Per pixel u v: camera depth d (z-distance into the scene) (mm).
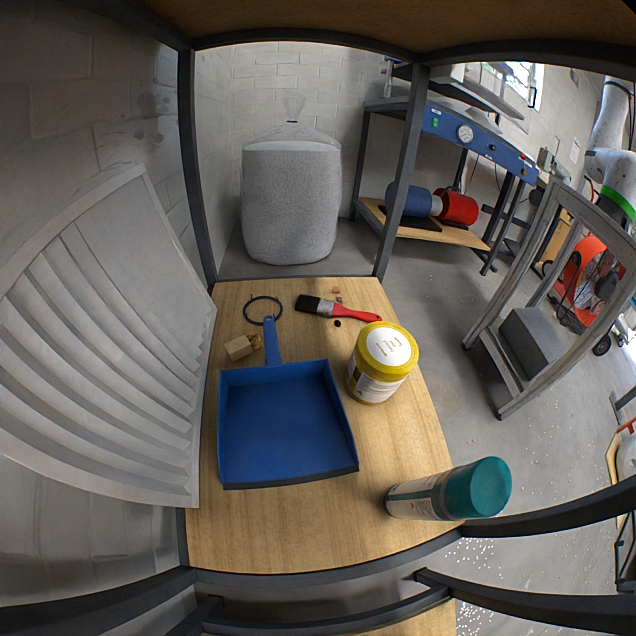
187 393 377
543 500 325
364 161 1169
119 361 231
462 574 248
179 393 361
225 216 1065
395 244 1256
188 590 208
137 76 146
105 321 217
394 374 339
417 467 346
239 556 227
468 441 528
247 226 886
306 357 500
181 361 394
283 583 207
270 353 422
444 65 197
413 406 431
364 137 995
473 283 1080
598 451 342
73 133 97
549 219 333
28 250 86
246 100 804
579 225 341
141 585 87
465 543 317
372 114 928
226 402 408
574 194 214
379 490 320
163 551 223
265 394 433
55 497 80
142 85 175
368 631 119
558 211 955
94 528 112
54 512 66
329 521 284
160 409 286
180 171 473
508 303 1002
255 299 605
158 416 286
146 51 116
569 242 412
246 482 318
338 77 741
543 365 441
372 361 354
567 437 458
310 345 522
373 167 1201
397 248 1224
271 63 641
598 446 359
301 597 257
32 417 80
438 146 1060
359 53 605
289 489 320
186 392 374
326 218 875
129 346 258
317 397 436
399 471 343
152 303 328
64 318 148
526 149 905
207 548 226
